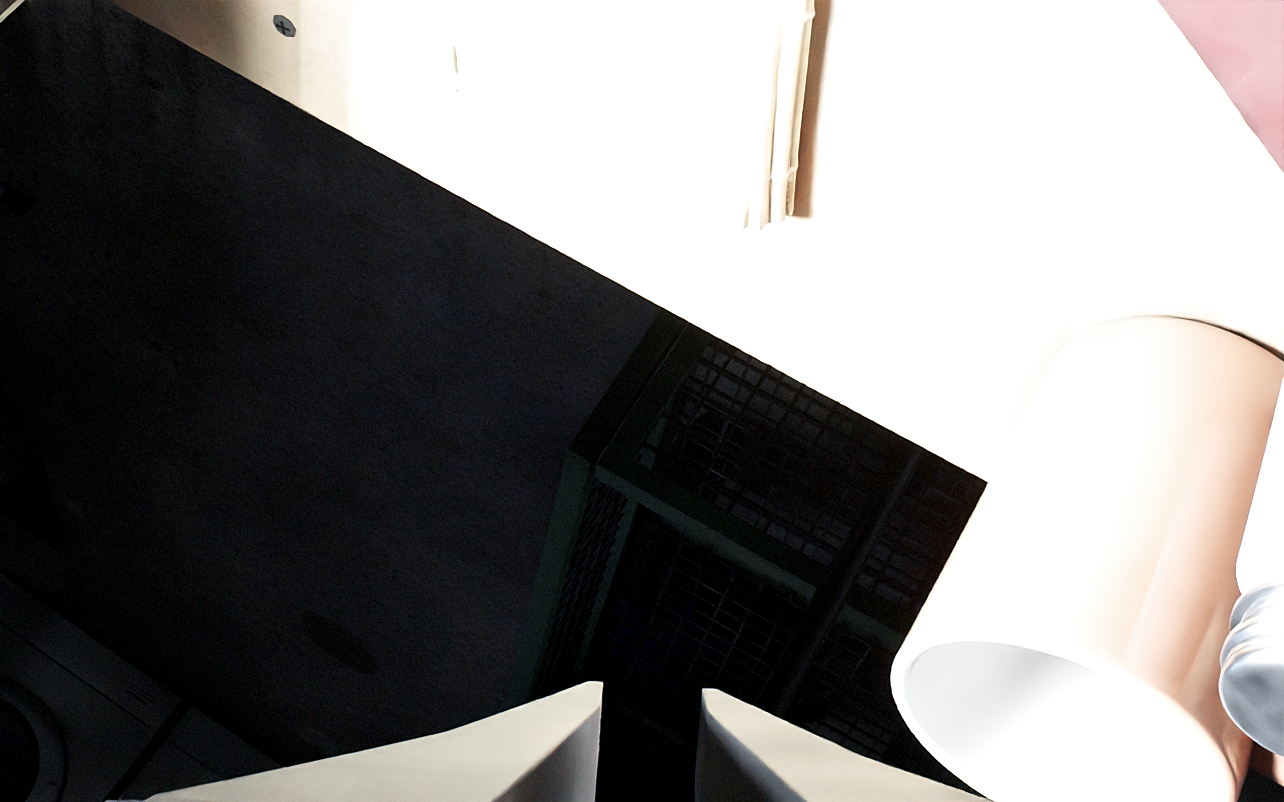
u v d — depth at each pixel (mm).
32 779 3932
